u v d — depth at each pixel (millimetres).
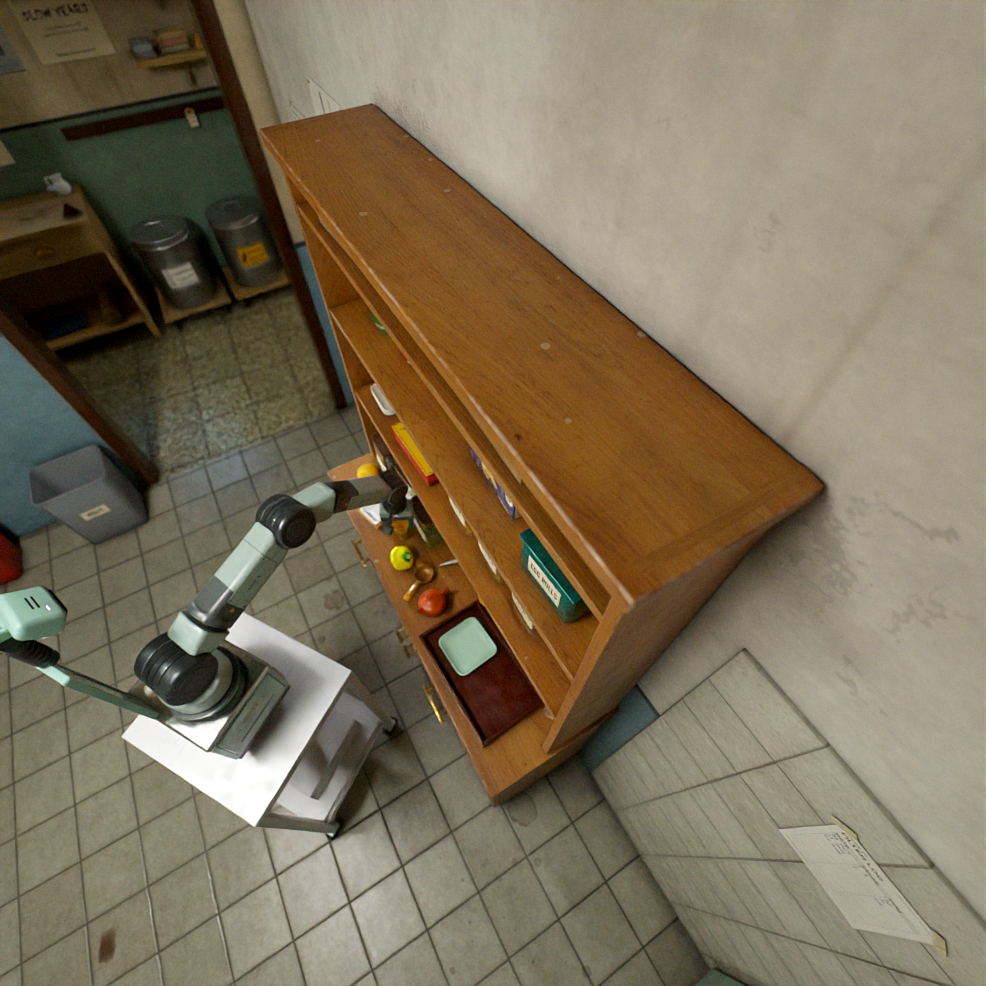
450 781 1979
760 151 439
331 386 2951
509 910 1756
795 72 392
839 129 383
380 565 1623
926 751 554
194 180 3365
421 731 2081
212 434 3011
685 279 569
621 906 1758
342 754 1816
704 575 610
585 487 518
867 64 352
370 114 1063
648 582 458
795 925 989
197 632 1037
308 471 2846
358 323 1320
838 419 481
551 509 518
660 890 1781
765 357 521
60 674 911
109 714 2134
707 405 580
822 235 424
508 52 665
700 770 1070
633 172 569
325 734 1785
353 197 864
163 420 3080
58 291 3409
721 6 418
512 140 736
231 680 1157
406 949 1702
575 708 909
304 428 3028
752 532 490
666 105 499
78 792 1974
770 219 457
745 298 513
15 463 2355
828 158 397
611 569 466
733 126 451
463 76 775
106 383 3269
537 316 676
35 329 3337
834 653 611
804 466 530
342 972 1672
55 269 3317
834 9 355
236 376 3291
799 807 802
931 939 661
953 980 659
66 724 2114
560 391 596
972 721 491
